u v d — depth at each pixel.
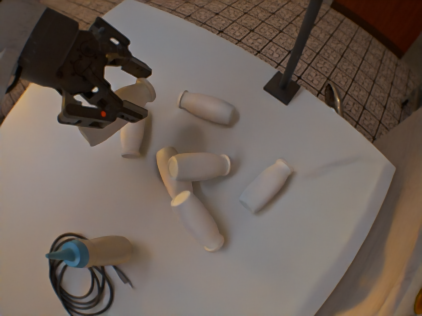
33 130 0.463
